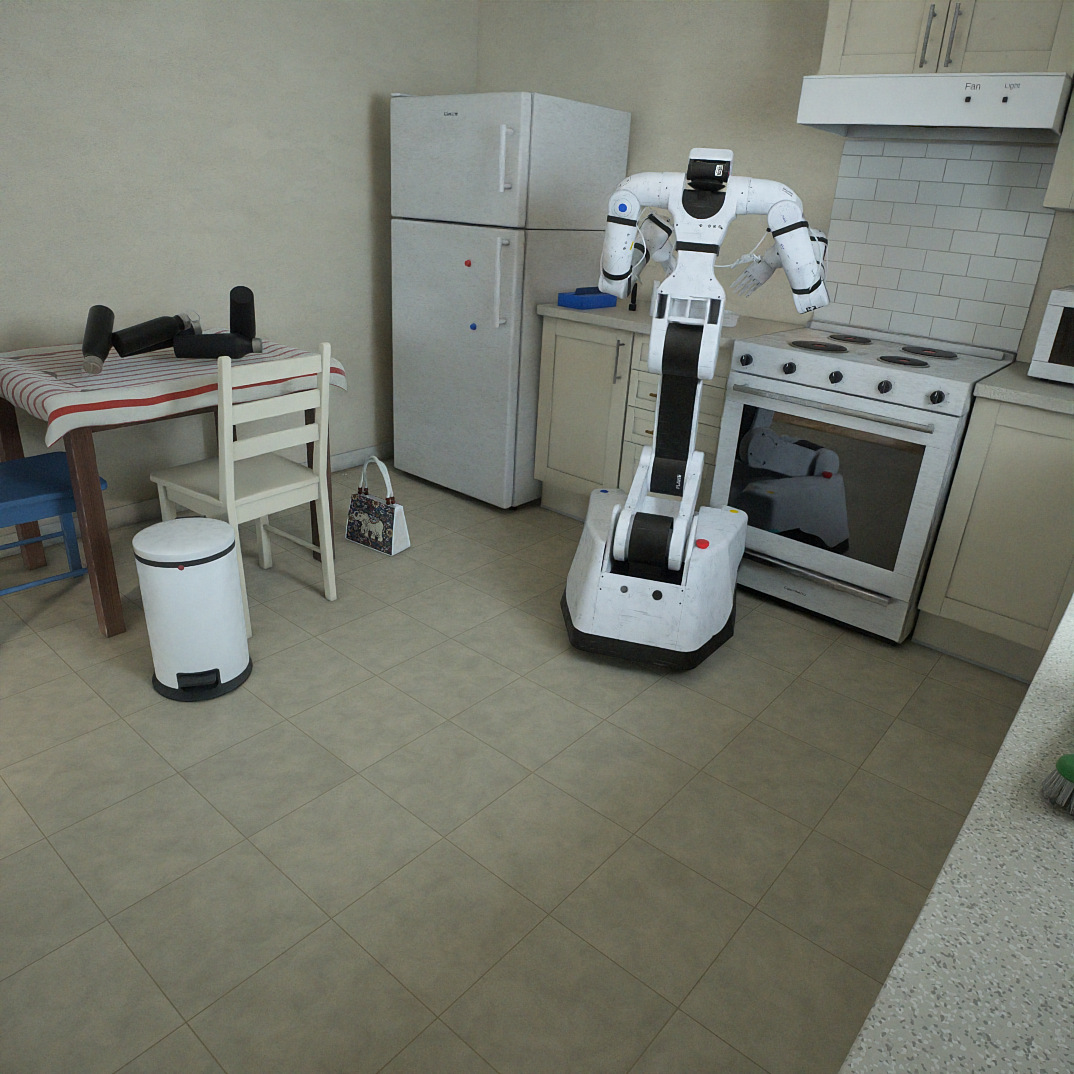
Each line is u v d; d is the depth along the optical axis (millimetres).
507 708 2212
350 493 3667
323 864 1662
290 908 1553
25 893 1535
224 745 1992
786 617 2802
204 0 2802
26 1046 1257
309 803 1824
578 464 3367
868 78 2366
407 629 2574
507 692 2283
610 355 3109
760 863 1735
